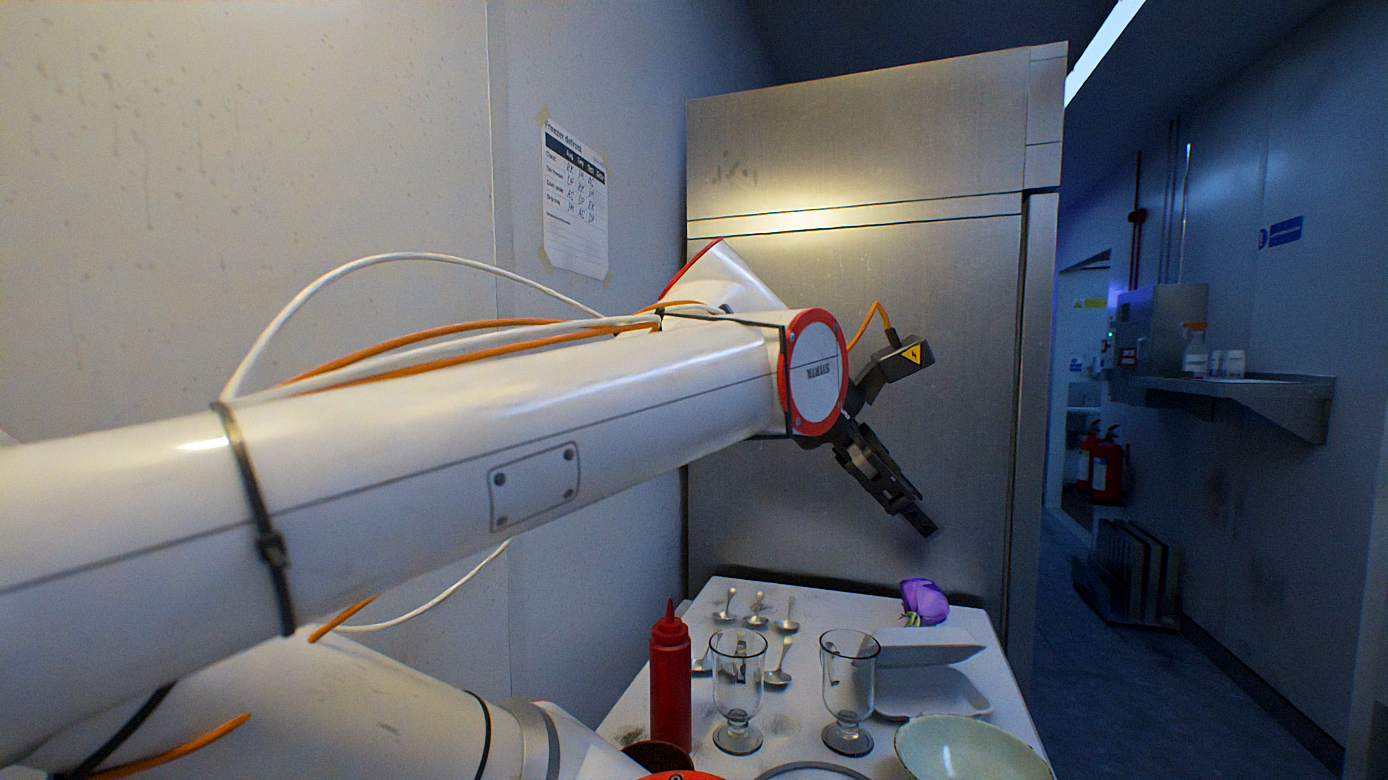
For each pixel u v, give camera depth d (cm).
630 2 108.6
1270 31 217.4
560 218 86.9
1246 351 241.5
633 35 110.3
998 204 114.3
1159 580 288.2
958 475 121.4
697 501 141.4
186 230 40.4
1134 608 290.7
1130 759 197.5
